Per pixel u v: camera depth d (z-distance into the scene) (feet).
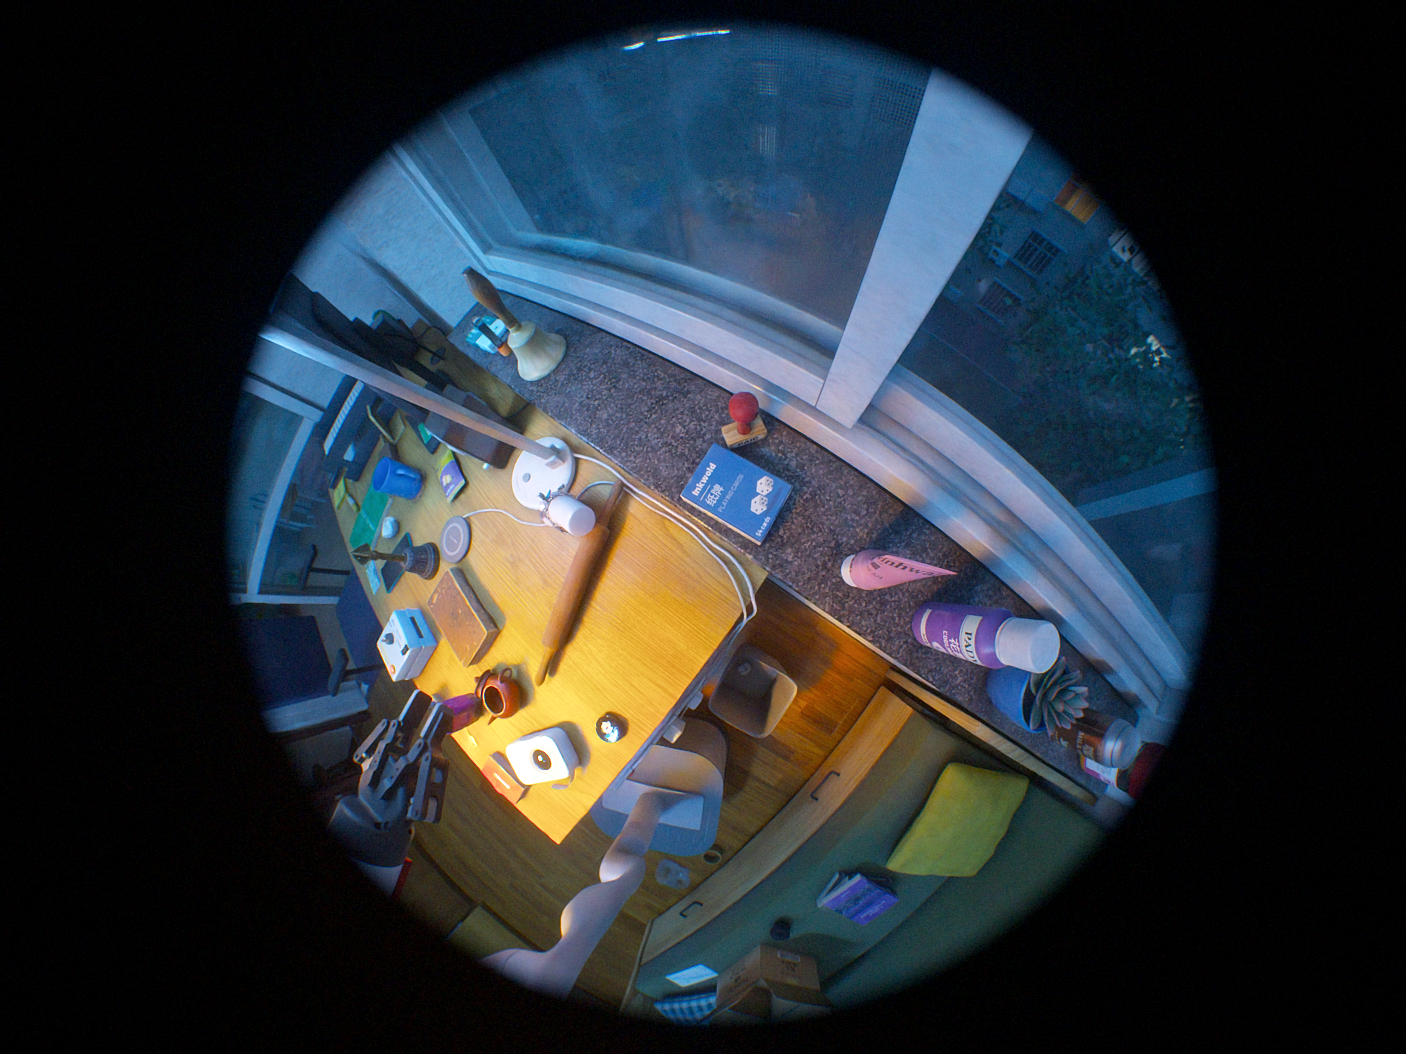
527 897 2.993
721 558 1.504
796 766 3.358
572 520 1.328
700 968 1.652
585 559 1.438
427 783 0.470
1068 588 0.707
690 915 2.444
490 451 1.551
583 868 3.153
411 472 1.583
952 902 1.504
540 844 3.266
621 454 1.041
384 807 0.385
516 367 1.182
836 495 0.954
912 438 0.851
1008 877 1.297
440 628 1.447
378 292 1.826
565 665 1.460
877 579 0.675
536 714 1.417
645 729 1.370
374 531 1.722
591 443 1.062
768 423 1.018
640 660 1.440
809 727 3.454
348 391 1.811
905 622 0.861
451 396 1.255
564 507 1.358
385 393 1.003
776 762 3.393
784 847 2.496
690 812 2.469
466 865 3.138
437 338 2.119
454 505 1.709
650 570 1.520
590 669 1.448
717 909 2.264
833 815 2.357
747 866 2.650
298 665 1.726
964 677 0.802
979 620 0.561
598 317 1.080
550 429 1.733
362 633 2.525
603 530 1.476
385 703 3.905
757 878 2.339
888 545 0.910
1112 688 0.684
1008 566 0.757
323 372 1.717
